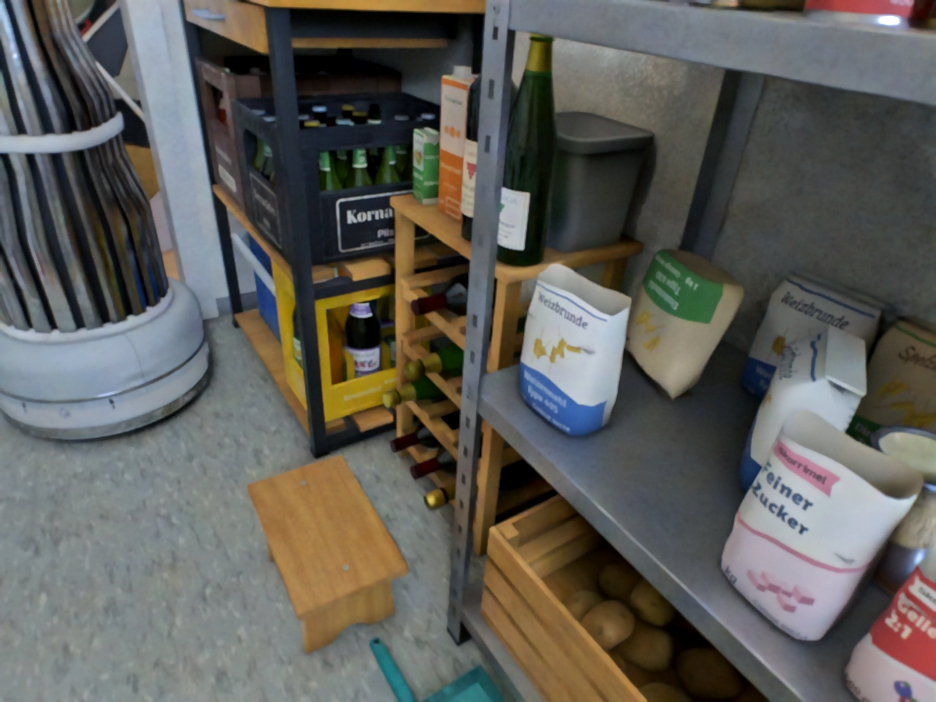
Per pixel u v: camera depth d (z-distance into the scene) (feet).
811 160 2.419
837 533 1.413
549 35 1.628
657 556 1.809
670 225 3.075
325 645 3.316
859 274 2.374
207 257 5.924
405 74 4.905
